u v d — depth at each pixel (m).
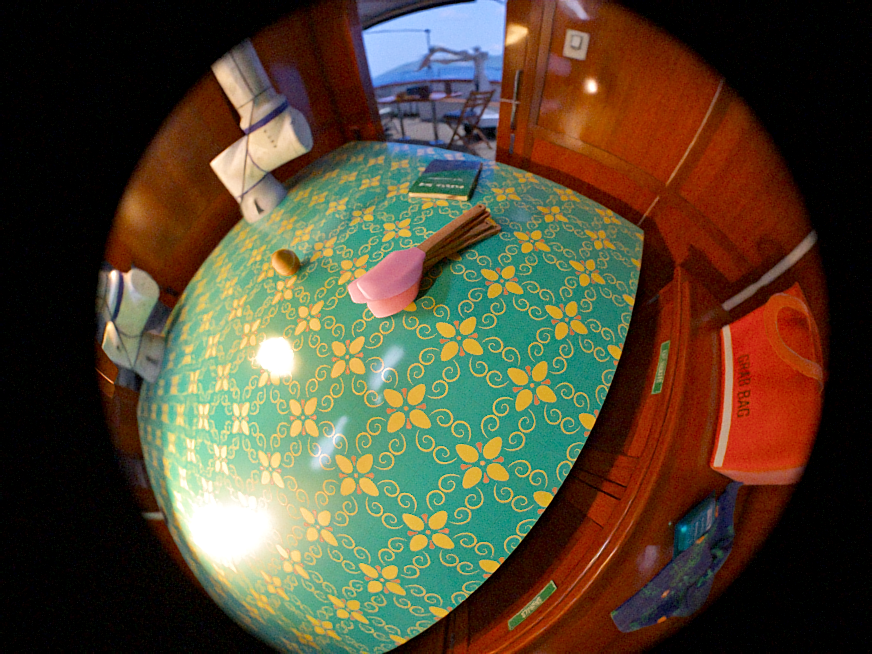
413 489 0.229
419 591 0.163
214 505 0.169
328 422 0.261
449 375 0.287
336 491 0.222
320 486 0.223
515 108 0.468
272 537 0.173
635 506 0.164
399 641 0.106
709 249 0.395
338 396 0.276
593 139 0.418
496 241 0.381
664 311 0.360
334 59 0.380
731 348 0.219
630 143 0.355
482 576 0.176
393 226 0.405
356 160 0.580
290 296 0.347
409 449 0.250
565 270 0.354
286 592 0.122
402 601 0.153
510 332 0.310
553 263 0.360
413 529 0.207
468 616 0.208
